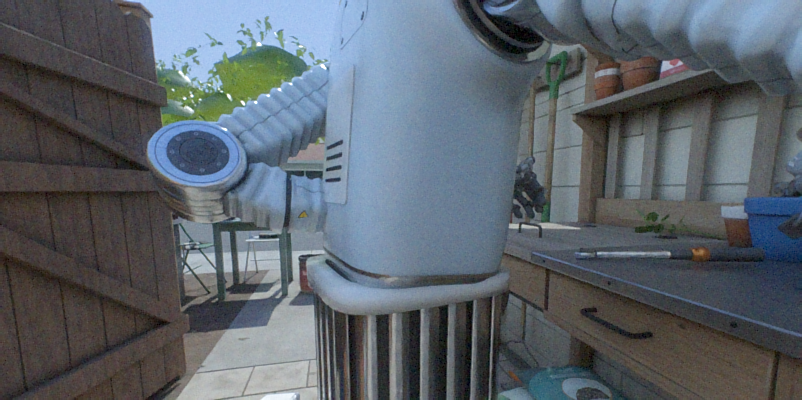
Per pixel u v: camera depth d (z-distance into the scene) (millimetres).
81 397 1320
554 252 749
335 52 412
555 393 1038
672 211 1064
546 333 1801
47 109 1171
